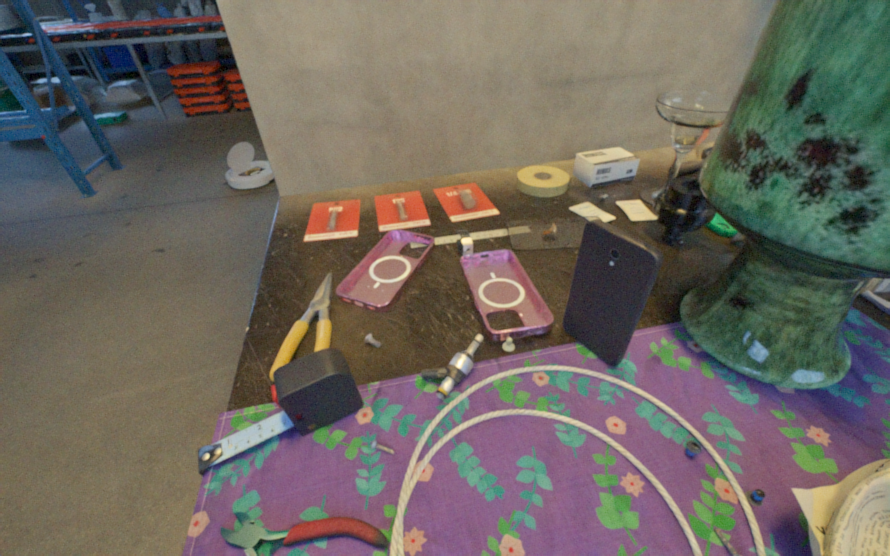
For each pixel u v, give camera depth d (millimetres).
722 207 306
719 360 371
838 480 285
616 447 308
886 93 208
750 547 255
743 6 669
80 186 2564
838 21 217
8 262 2007
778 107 255
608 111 736
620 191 659
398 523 267
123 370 1413
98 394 1334
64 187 2736
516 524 271
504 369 376
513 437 321
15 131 2304
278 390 296
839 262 257
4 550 973
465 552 259
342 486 296
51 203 2540
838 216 242
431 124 681
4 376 1413
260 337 424
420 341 410
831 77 224
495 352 394
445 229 585
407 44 597
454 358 365
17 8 2316
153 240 2122
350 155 684
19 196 2646
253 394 366
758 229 282
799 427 318
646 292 306
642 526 267
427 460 305
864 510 249
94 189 2689
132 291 1776
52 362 1457
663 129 785
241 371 388
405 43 596
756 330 353
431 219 610
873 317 412
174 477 1100
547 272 494
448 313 442
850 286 309
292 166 674
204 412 1262
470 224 594
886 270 245
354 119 648
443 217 614
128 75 6054
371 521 276
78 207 2478
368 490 293
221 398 1302
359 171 705
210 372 1390
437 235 573
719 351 371
